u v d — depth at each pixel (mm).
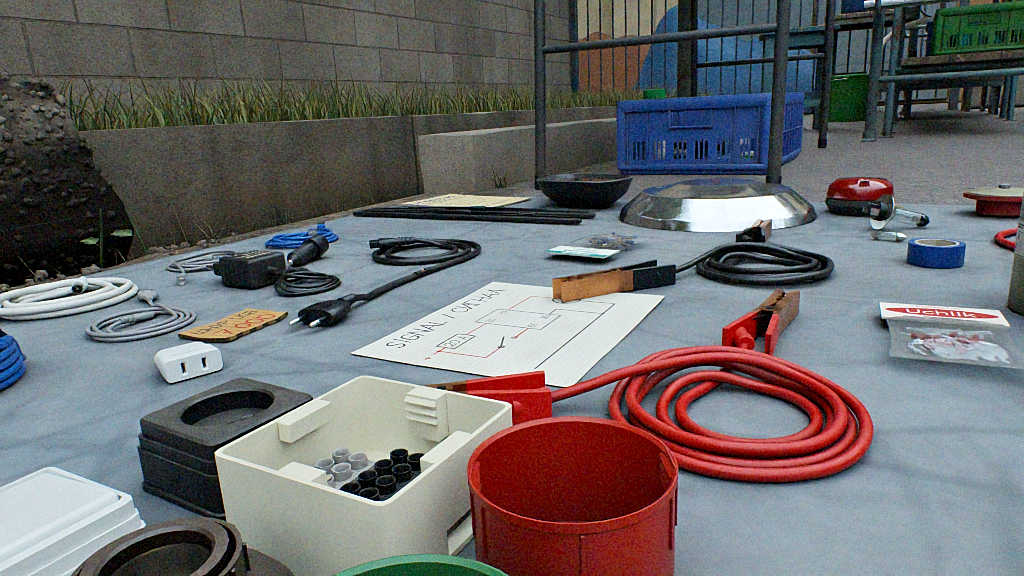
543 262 713
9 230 991
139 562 198
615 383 392
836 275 604
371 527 213
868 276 595
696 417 345
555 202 1112
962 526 249
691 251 731
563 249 730
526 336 481
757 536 249
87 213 1090
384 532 211
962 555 234
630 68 8193
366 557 217
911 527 250
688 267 620
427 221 1032
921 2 2088
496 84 5367
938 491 272
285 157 1733
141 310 584
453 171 1413
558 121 3079
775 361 373
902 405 347
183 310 580
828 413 328
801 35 2955
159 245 1455
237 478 243
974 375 380
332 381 419
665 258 704
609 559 191
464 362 437
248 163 1636
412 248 825
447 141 1403
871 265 633
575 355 439
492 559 205
